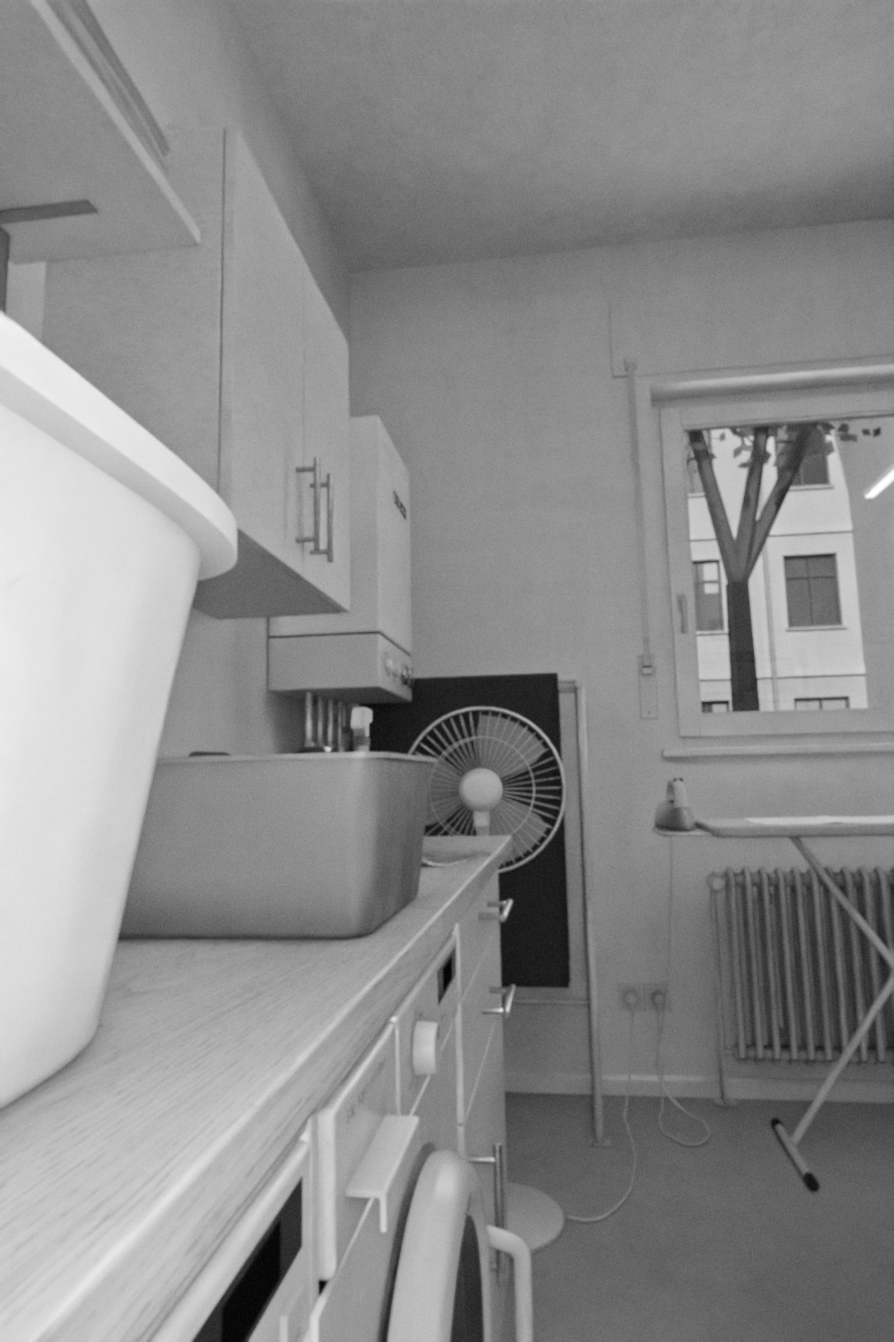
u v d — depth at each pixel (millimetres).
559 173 2712
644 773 2826
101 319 1247
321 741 2268
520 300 3114
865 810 2714
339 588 1740
